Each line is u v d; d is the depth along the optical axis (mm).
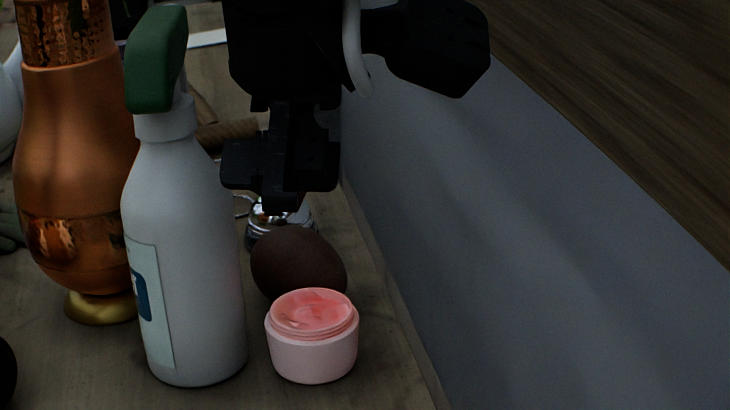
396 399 567
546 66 464
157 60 453
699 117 322
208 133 892
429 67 415
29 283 709
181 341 559
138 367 607
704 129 320
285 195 419
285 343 562
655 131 359
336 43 407
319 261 617
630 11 359
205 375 576
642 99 365
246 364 604
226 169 448
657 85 349
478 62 417
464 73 418
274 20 394
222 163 450
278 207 423
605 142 409
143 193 508
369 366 597
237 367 589
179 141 501
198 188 510
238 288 566
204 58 1200
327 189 446
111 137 569
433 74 420
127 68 454
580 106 430
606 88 397
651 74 353
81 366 610
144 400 577
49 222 582
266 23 393
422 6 414
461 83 424
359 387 579
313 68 421
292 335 561
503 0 509
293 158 441
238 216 781
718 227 322
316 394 575
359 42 404
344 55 410
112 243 595
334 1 378
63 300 684
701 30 307
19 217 605
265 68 416
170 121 489
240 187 447
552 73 457
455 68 415
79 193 569
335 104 439
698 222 337
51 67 539
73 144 560
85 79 547
